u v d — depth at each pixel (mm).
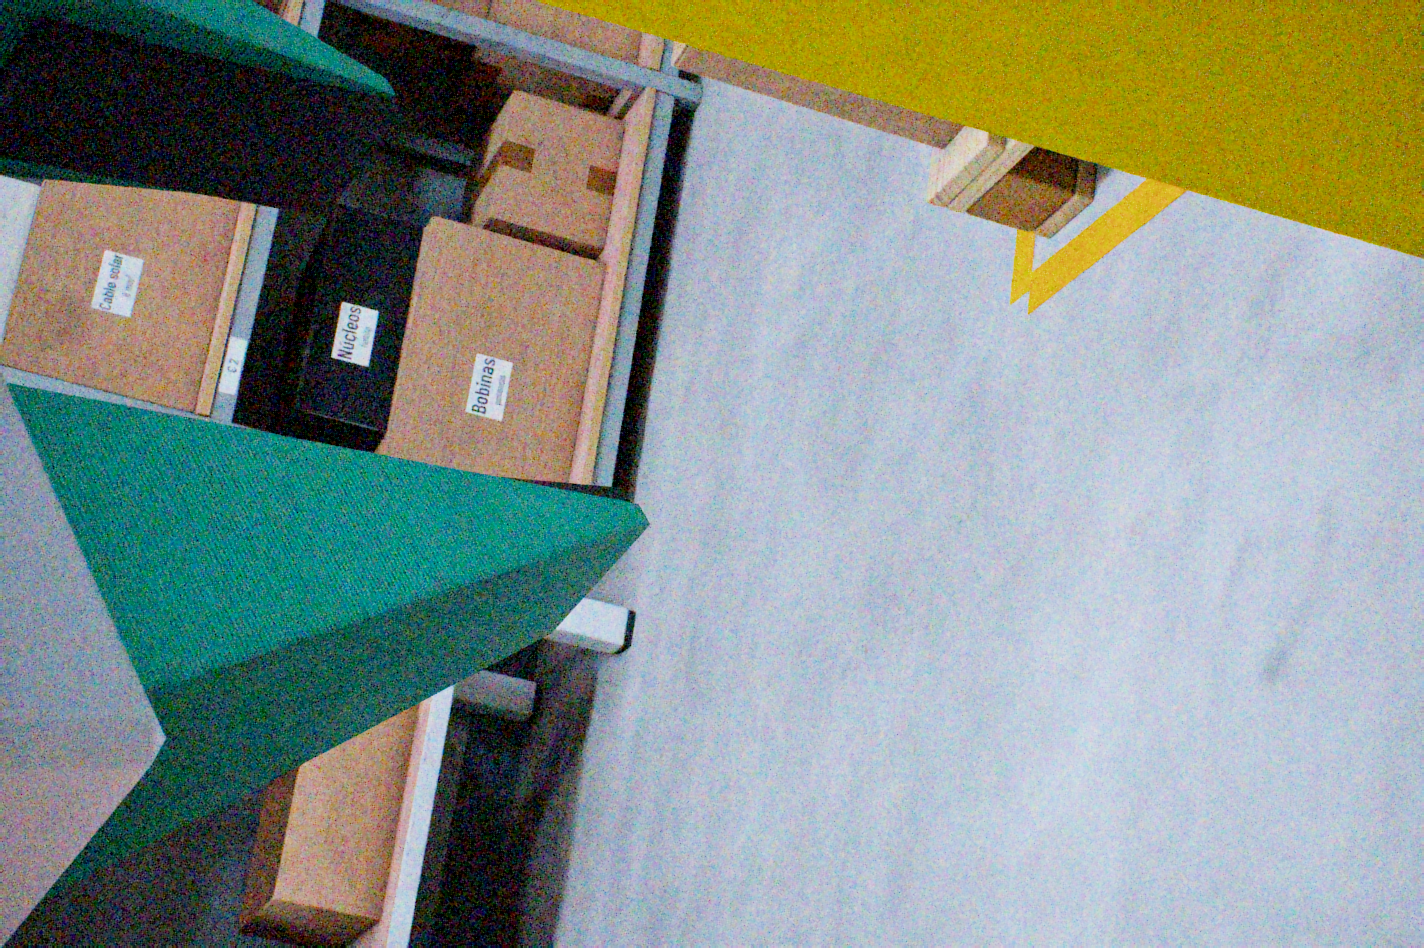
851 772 2826
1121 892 2149
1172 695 2150
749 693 3242
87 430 134
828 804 2870
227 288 3884
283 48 185
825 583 3068
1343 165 1201
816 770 2935
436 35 4412
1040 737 2379
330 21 4645
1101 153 1193
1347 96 1171
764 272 3659
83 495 130
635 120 4264
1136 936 2104
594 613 3836
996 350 2727
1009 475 2607
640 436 4111
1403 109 1177
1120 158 1195
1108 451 2393
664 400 4021
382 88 193
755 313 3651
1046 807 2329
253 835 4146
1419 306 1927
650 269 4333
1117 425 2388
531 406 4080
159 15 175
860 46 1146
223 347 3853
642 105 4241
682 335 4015
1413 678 1809
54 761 112
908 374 2972
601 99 4467
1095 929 2177
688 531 3701
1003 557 2569
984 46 1147
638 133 4217
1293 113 1178
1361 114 1179
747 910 3042
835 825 2832
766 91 2545
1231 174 1204
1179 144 1190
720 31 1139
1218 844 2013
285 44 186
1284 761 1949
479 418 4044
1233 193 1212
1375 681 1855
